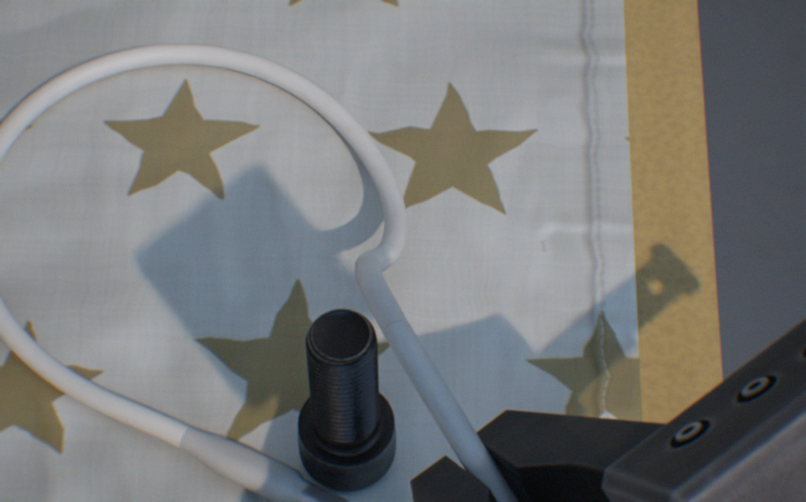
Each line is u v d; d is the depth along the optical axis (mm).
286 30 601
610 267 561
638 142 582
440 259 562
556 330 551
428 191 573
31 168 577
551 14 603
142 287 558
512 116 586
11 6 605
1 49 598
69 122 585
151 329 552
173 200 572
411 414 539
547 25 601
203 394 542
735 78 593
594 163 577
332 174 576
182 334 551
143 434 536
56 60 596
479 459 433
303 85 584
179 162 578
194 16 603
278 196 572
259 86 591
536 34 600
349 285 558
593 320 553
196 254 563
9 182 575
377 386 502
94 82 592
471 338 550
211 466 524
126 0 606
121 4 606
